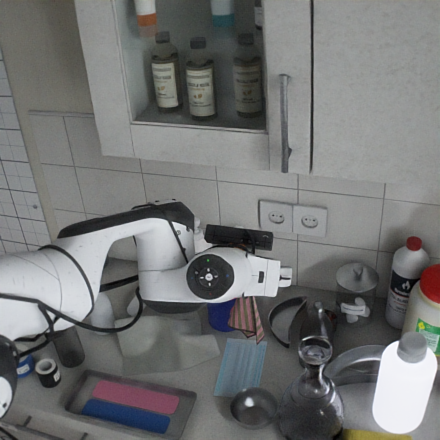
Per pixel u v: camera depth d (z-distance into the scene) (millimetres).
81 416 1209
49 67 1387
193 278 869
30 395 1286
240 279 896
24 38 1360
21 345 1351
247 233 1026
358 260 1426
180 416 1216
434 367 1044
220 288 868
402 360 1042
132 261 1672
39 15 1310
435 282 1179
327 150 951
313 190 1353
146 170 1470
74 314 749
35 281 698
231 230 1072
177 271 895
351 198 1333
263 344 1373
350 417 1182
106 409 1239
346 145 934
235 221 1475
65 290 729
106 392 1278
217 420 1204
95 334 1439
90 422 1217
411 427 1114
